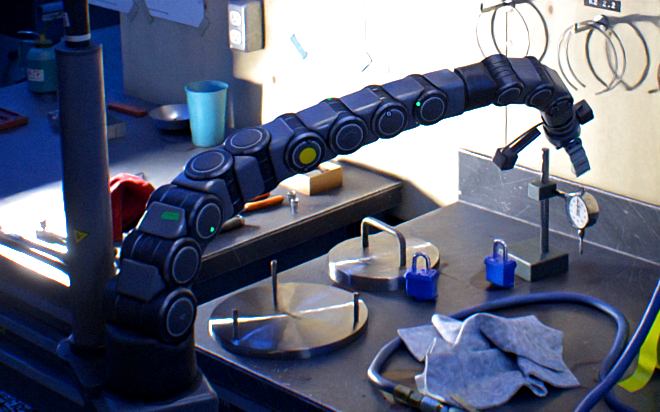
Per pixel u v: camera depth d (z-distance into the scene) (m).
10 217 2.823
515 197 2.794
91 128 1.766
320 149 1.859
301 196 2.917
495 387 2.176
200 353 2.321
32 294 2.635
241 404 2.291
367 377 2.225
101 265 1.807
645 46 2.552
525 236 2.725
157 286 1.725
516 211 2.798
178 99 3.426
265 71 3.210
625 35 2.575
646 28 2.544
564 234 2.733
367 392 2.182
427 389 2.149
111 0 3.524
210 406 1.753
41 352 2.695
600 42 2.613
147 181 2.998
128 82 3.540
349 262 2.559
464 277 2.558
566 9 2.649
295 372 2.241
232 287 2.777
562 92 2.037
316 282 2.541
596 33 2.615
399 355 2.290
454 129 2.878
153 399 1.740
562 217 2.728
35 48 3.550
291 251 2.872
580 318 2.408
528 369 2.177
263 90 3.226
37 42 3.547
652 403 2.150
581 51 2.644
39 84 3.546
